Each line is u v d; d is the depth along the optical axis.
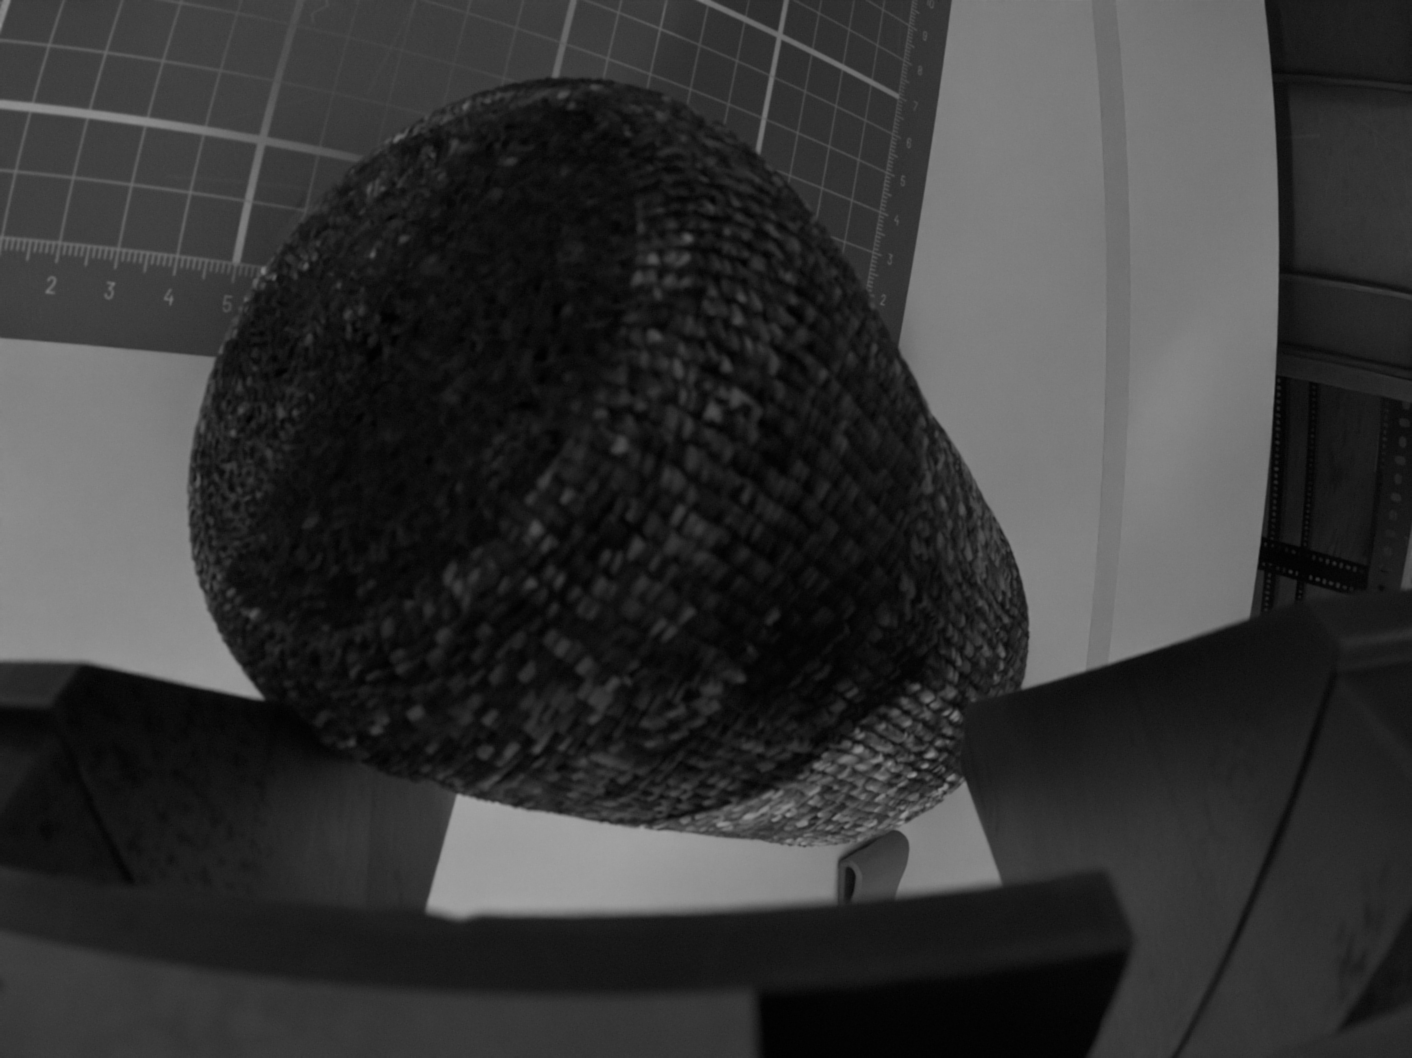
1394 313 0.449
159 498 0.141
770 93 0.195
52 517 0.129
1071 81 0.269
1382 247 0.443
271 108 0.134
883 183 0.222
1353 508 3.475
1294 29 0.437
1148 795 0.076
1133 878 0.078
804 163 0.205
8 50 0.103
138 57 0.117
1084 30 0.269
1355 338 0.474
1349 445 3.232
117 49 0.115
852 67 0.208
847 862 0.272
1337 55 0.422
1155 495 0.358
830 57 0.203
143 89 0.120
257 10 0.127
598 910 0.221
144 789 0.058
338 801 0.095
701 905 0.244
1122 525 0.344
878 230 0.224
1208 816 0.064
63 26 0.107
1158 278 0.327
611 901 0.223
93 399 0.130
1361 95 0.419
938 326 0.250
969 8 0.233
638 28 0.172
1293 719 0.053
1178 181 0.326
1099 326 0.304
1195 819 0.067
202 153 0.129
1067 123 0.271
